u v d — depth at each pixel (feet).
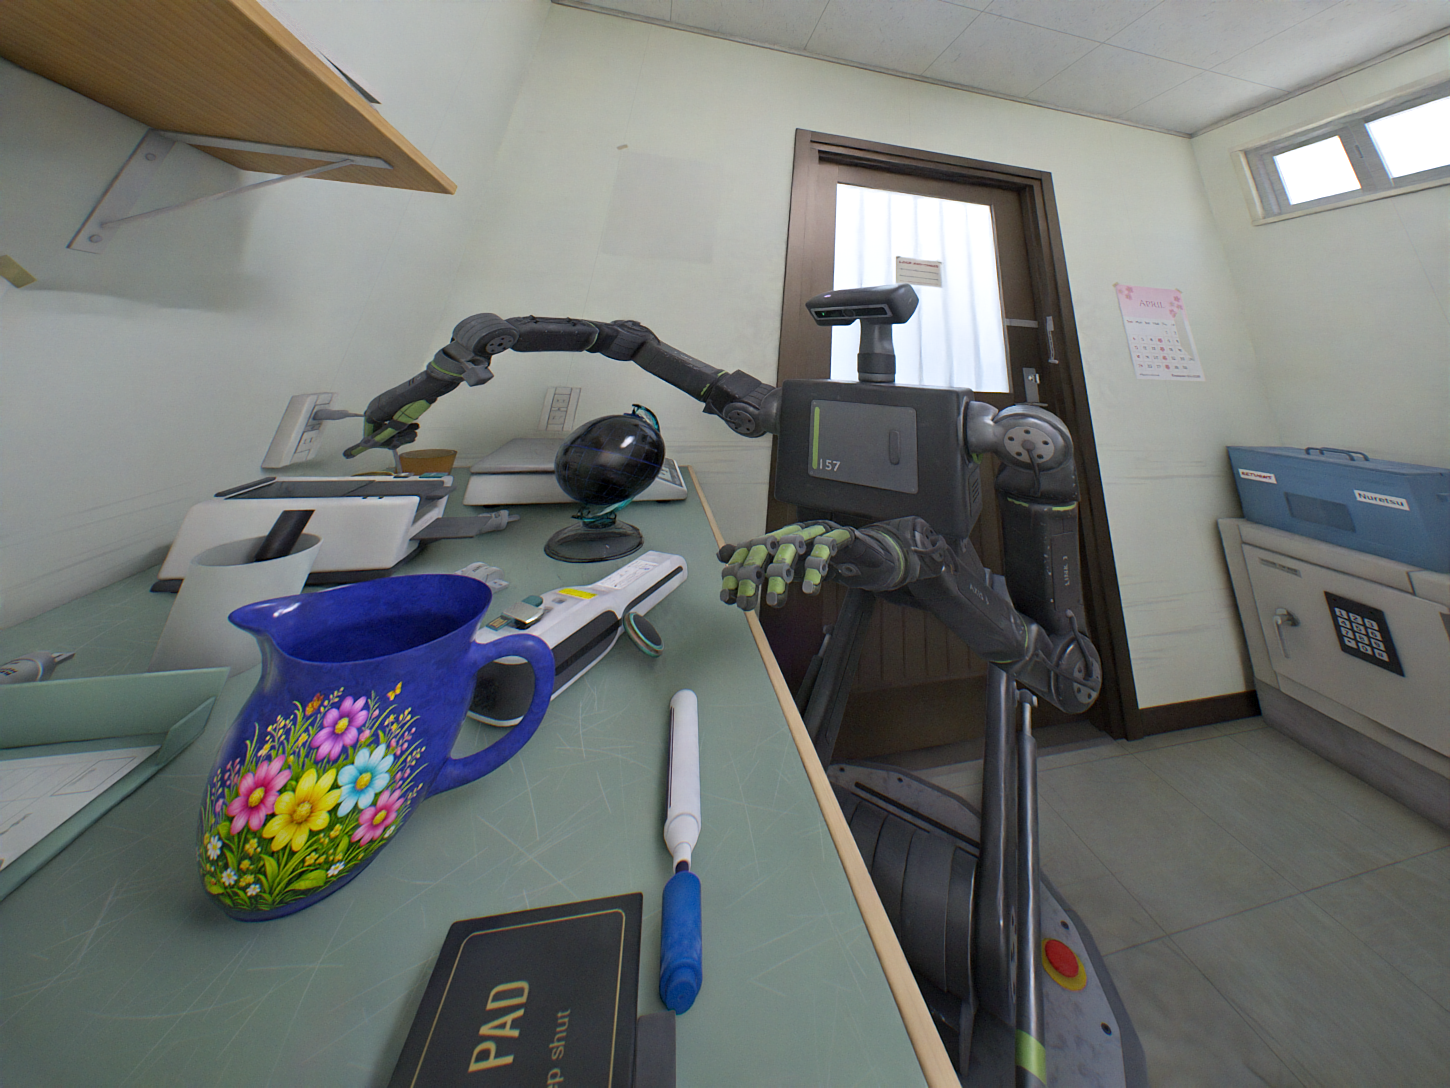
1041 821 2.971
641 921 0.609
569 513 2.297
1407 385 4.388
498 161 3.974
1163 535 4.399
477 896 0.666
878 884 1.767
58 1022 0.526
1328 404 4.868
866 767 2.565
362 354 2.594
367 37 2.191
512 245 3.770
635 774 0.873
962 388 2.351
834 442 2.280
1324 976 2.252
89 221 1.259
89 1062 0.498
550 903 0.662
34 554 1.278
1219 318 5.578
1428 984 2.240
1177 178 6.278
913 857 1.819
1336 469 3.916
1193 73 5.351
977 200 5.457
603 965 0.562
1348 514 3.803
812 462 2.295
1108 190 5.841
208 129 1.359
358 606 0.895
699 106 4.690
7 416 1.172
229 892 0.604
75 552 1.375
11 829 0.714
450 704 0.763
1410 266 4.496
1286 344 5.270
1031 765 2.069
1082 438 4.482
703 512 2.409
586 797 0.823
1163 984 2.194
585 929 0.596
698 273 4.094
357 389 2.605
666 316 3.896
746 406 2.592
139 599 1.374
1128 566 4.202
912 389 2.204
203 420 1.708
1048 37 4.893
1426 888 2.677
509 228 3.809
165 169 1.431
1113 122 6.314
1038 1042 1.411
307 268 2.077
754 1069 0.515
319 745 0.653
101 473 1.406
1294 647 3.784
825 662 2.586
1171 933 2.399
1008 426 1.982
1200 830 2.961
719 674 1.164
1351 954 2.345
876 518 2.076
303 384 2.181
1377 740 3.336
